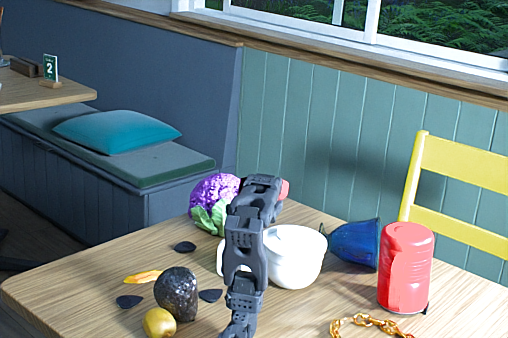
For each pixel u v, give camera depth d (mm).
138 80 2990
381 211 2278
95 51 3192
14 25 3697
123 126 2634
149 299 1151
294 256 1147
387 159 2216
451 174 1735
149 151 2688
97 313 1102
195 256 1303
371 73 2186
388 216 2262
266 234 1208
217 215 1337
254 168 2672
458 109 1999
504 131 1914
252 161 2671
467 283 1275
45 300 1127
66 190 2830
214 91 2660
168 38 2813
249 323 1007
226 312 1129
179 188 2546
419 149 1771
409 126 2131
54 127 2728
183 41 2750
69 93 2337
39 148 2921
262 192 1012
